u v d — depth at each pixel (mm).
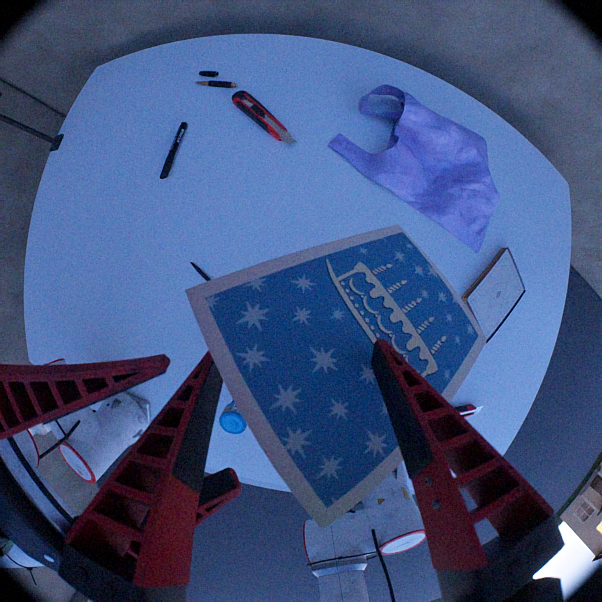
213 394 83
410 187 362
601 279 869
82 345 419
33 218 367
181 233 390
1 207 445
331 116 360
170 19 265
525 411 460
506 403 450
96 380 57
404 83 342
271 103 355
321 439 81
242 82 344
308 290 118
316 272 125
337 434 84
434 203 371
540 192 370
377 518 299
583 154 270
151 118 350
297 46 326
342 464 78
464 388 437
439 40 273
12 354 676
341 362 101
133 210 380
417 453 52
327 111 358
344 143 364
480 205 360
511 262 378
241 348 93
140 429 412
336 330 109
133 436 383
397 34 314
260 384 88
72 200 369
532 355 432
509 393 446
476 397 442
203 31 362
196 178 376
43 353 425
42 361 429
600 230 497
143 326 412
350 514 336
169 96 342
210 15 291
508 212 382
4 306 610
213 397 83
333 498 69
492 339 422
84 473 224
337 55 331
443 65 366
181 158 369
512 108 368
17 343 731
